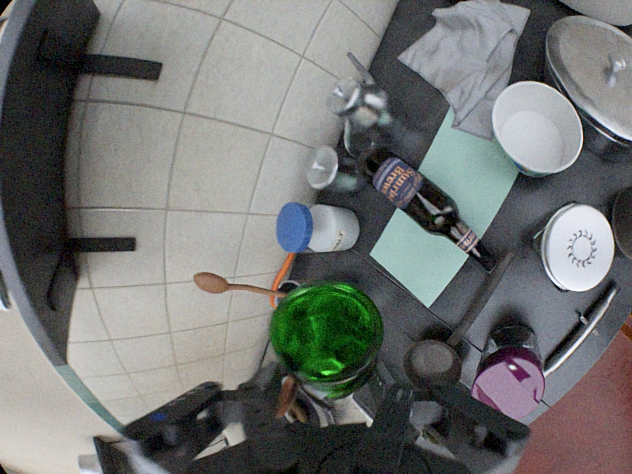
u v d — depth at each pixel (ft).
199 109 0.791
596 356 0.369
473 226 0.861
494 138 0.753
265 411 0.204
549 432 1.474
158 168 0.804
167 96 0.659
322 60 1.005
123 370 1.074
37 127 0.187
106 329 0.891
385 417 0.193
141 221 0.856
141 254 0.924
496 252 0.790
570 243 0.333
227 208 1.171
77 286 0.674
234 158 1.045
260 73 0.865
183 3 0.422
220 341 1.688
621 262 0.337
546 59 0.376
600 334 0.379
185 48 0.576
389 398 0.259
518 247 0.717
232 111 0.899
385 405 0.219
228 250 1.317
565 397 1.507
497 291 0.780
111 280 0.835
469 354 0.846
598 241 0.268
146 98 0.599
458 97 0.834
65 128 0.371
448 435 0.196
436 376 0.926
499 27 0.493
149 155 0.743
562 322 0.539
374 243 1.253
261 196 1.281
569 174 0.521
